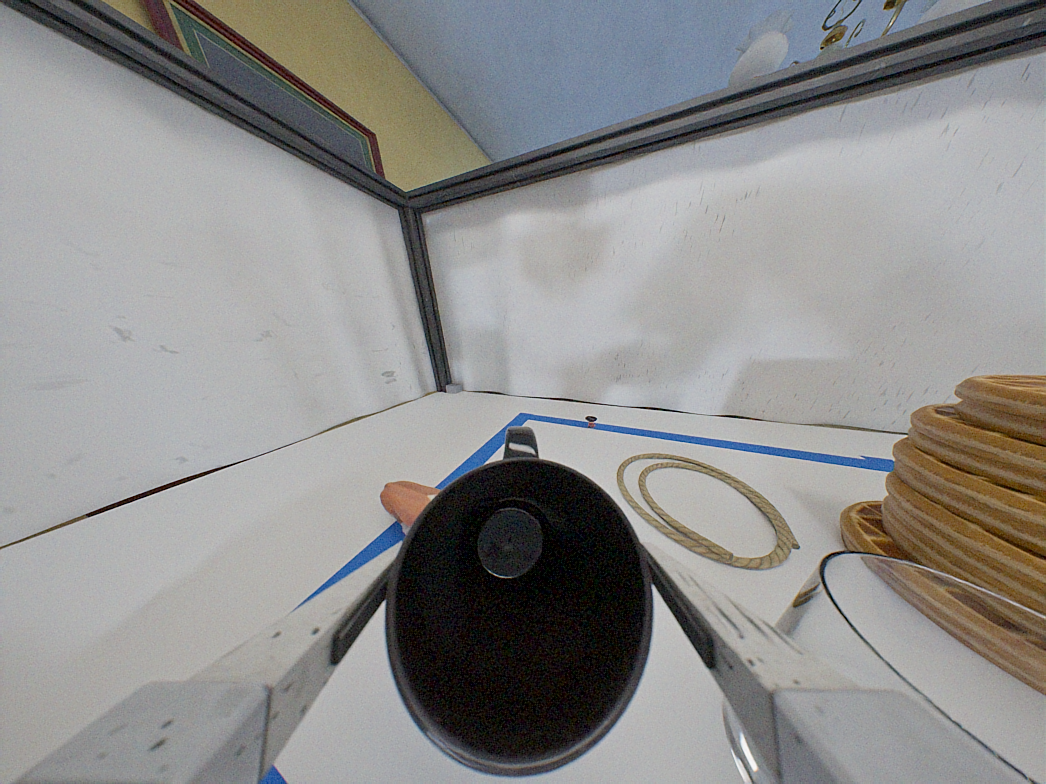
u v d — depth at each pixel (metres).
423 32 0.972
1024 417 0.130
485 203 0.540
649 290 0.479
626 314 0.514
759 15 0.940
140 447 0.300
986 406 0.140
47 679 0.140
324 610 0.053
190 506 0.278
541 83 1.184
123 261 0.269
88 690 0.135
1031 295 0.322
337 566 0.204
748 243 0.402
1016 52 0.257
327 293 0.464
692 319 0.480
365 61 0.939
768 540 0.220
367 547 0.221
